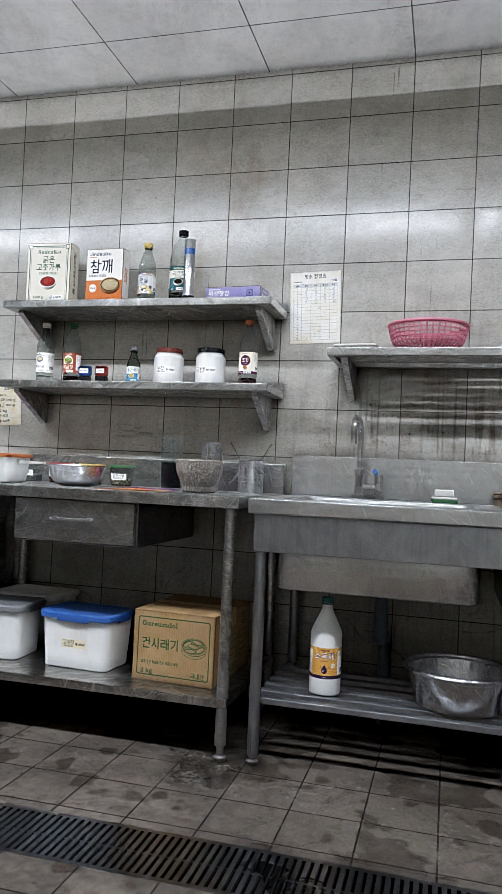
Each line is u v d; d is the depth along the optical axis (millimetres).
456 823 2063
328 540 2338
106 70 3231
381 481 2877
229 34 2924
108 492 2528
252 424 3131
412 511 2263
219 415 3171
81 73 3266
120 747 2498
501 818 2109
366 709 2344
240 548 3122
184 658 2545
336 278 3063
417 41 2915
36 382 3080
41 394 3316
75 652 2684
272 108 3168
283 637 3058
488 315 2902
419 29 2838
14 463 2799
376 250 3026
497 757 2575
